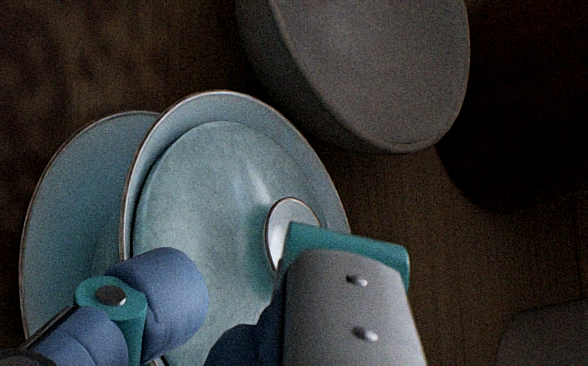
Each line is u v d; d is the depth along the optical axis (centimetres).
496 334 43.2
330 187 28.1
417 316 40.1
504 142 40.4
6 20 30.7
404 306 8.2
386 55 38.2
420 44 37.6
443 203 43.0
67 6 32.3
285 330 7.9
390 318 7.8
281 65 30.6
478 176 42.5
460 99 34.9
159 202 23.8
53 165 27.9
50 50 31.4
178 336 14.9
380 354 7.0
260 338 12.9
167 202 23.8
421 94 36.5
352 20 38.8
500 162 41.2
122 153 30.3
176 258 15.2
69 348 12.7
